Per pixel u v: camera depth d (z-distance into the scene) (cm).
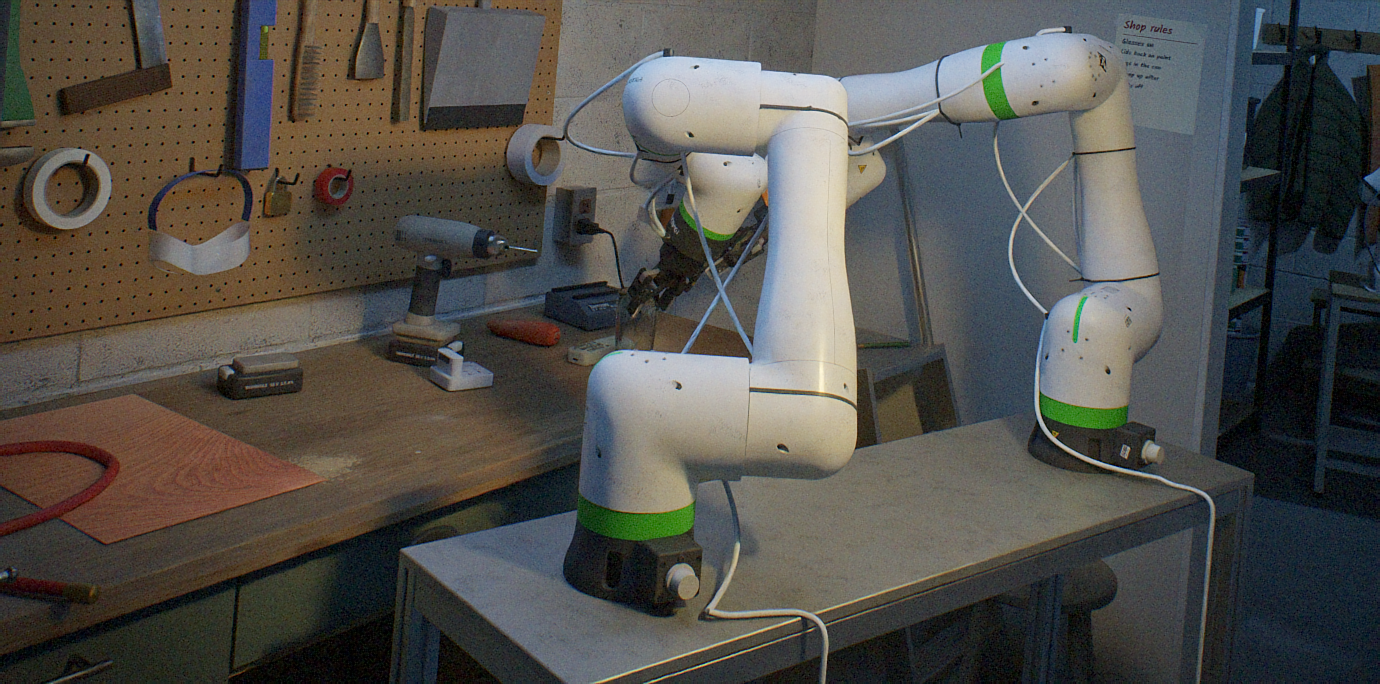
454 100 254.0
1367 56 594.2
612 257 301.0
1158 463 207.2
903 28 343.1
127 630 154.9
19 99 189.0
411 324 235.1
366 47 237.9
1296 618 376.9
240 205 223.0
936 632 331.8
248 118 217.6
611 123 297.4
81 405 199.6
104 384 209.3
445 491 179.5
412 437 199.1
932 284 335.9
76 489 170.1
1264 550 423.4
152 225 206.9
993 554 175.0
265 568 169.1
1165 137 304.4
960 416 330.3
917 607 165.9
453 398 218.0
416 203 252.4
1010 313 323.9
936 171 336.4
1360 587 401.6
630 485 153.8
